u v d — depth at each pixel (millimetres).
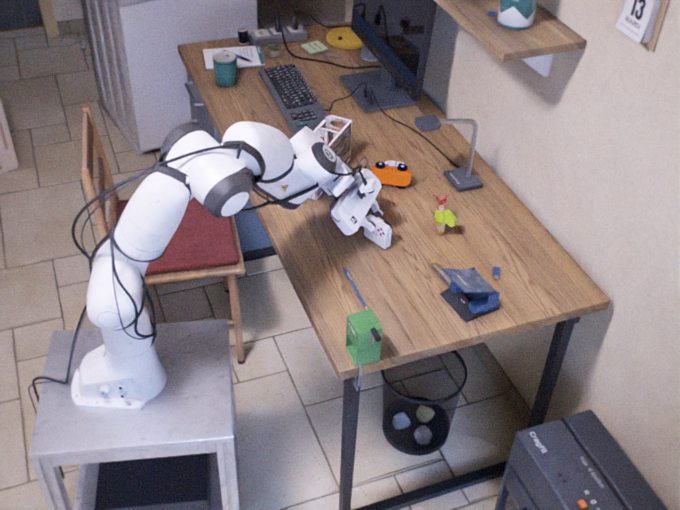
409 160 2493
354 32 2900
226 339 2114
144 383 1923
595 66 1945
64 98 4169
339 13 5031
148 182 1609
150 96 3563
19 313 2994
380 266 2117
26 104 4114
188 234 2616
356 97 2749
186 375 2018
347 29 3125
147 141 3688
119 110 3810
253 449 2567
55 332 2117
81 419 1908
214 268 2539
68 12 4651
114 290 1674
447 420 2648
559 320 2019
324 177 1979
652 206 1859
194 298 3079
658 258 1877
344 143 2399
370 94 2765
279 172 1786
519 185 2391
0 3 5010
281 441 2593
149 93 3552
